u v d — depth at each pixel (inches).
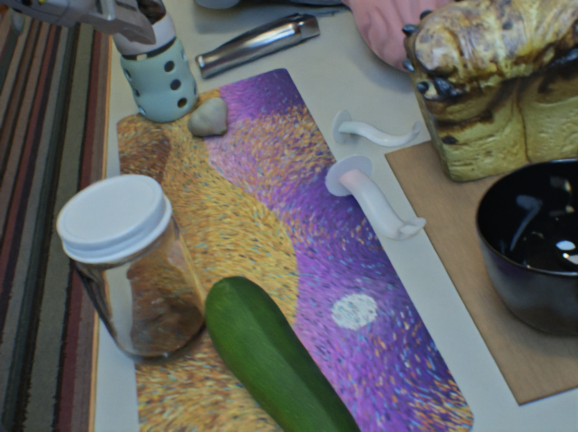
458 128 24.16
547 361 19.16
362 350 20.85
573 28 22.26
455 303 21.62
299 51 36.90
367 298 22.40
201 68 36.08
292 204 26.92
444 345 20.50
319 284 23.33
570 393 18.46
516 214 21.13
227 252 25.56
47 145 98.15
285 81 34.50
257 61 37.04
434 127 24.34
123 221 19.57
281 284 23.71
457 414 18.57
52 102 108.36
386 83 32.54
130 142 33.14
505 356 19.56
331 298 22.73
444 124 24.06
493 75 22.86
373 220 24.69
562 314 18.08
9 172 94.61
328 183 25.94
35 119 105.13
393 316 21.60
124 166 31.61
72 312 70.43
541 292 17.82
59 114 104.72
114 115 35.78
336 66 34.80
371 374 20.13
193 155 31.09
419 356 20.25
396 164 27.36
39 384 63.90
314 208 26.45
